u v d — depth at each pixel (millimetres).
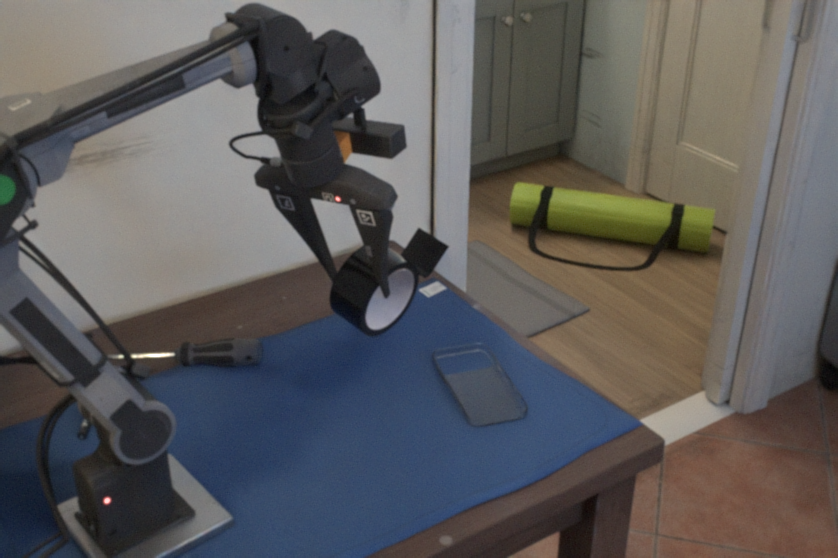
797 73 2066
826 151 2200
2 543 1028
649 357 2667
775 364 2461
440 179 1608
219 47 852
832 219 2329
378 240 1043
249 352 1274
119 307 1408
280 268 1531
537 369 1291
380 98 1502
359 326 1134
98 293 1381
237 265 1486
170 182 1371
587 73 3586
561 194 3206
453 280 1722
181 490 1077
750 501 2201
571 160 3763
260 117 965
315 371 1284
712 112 3176
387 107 1516
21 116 800
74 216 1316
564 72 3549
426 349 1329
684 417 2440
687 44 3171
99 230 1344
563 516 1193
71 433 1178
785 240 2232
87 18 1221
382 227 1023
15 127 787
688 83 3217
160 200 1374
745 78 3035
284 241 1514
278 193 1066
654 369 2620
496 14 3280
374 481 1110
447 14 1483
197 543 1024
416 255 1209
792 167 2145
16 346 1348
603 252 3157
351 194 999
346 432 1181
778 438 2385
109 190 1328
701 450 2345
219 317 1395
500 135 3507
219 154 1394
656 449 1168
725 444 2364
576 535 1242
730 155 3163
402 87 1516
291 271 1505
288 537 1036
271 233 1496
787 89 2100
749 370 2406
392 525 1052
